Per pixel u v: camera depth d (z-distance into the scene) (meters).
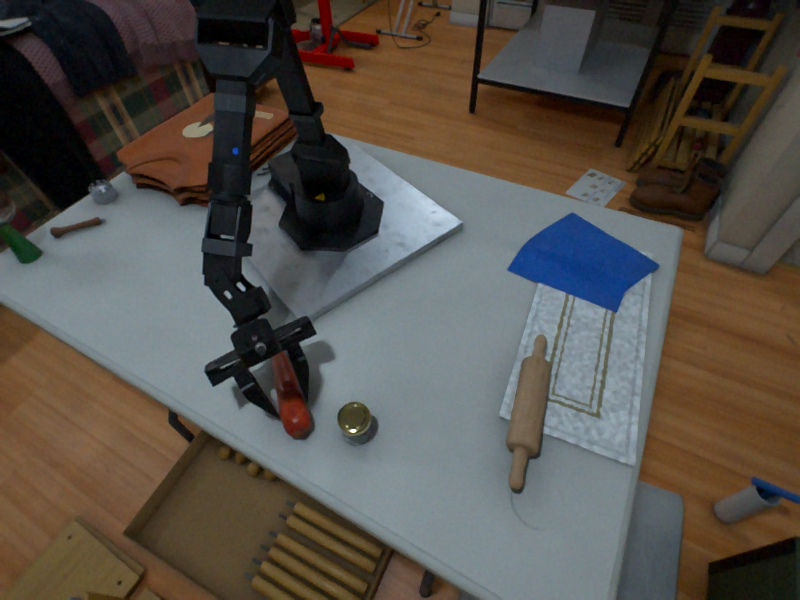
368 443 0.608
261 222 0.894
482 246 0.846
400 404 0.644
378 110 2.674
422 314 0.748
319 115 0.692
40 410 1.476
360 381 0.671
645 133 2.214
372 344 0.713
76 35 1.670
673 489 1.234
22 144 1.641
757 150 1.687
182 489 1.287
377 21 3.617
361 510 0.554
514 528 0.533
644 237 0.843
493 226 0.881
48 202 1.819
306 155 0.768
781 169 1.459
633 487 0.560
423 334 0.721
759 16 2.133
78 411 1.467
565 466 0.577
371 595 1.066
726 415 1.364
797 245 1.811
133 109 1.996
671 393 1.418
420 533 0.534
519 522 0.537
